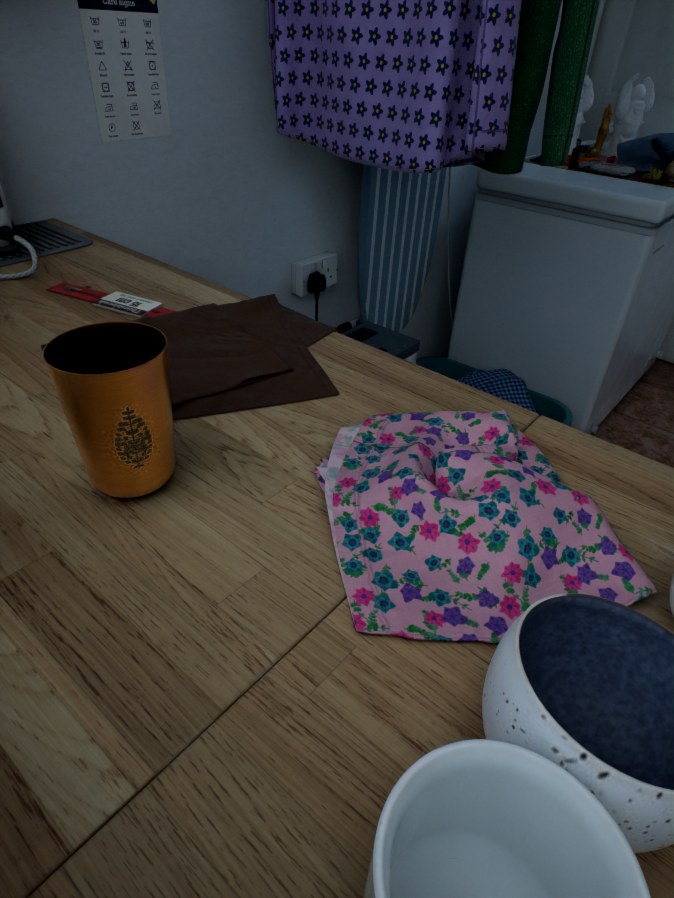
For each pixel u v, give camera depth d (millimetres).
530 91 1013
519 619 260
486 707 256
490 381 1780
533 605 268
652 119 2274
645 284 1721
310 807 267
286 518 421
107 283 769
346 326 1767
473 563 377
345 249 1649
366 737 294
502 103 875
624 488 463
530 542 376
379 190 1522
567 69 959
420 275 1869
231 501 433
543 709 221
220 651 331
